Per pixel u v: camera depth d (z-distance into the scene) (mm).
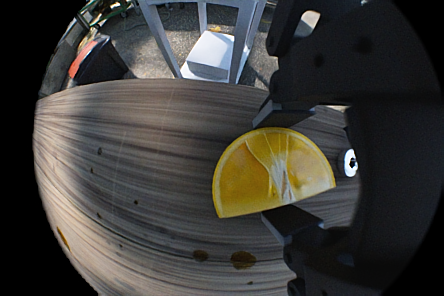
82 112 73
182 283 72
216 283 77
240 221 87
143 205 78
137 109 84
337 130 106
